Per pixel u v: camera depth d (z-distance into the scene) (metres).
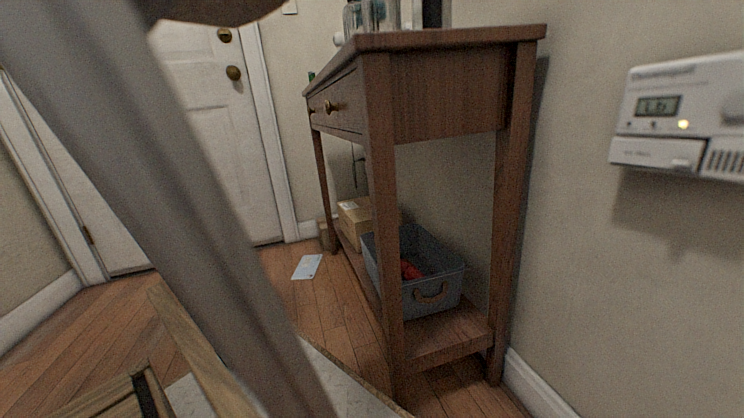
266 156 1.509
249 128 1.446
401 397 0.636
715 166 0.283
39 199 1.279
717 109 0.275
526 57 0.457
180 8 0.300
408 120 0.451
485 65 0.458
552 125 0.482
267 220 1.619
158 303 0.473
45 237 1.307
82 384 0.876
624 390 0.453
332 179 1.650
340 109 0.605
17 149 1.211
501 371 0.732
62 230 1.342
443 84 0.448
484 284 0.763
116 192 0.135
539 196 0.536
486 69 0.461
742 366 0.321
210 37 1.288
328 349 0.896
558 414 0.574
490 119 0.491
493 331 0.663
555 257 0.527
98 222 1.389
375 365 0.821
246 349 0.201
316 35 1.400
